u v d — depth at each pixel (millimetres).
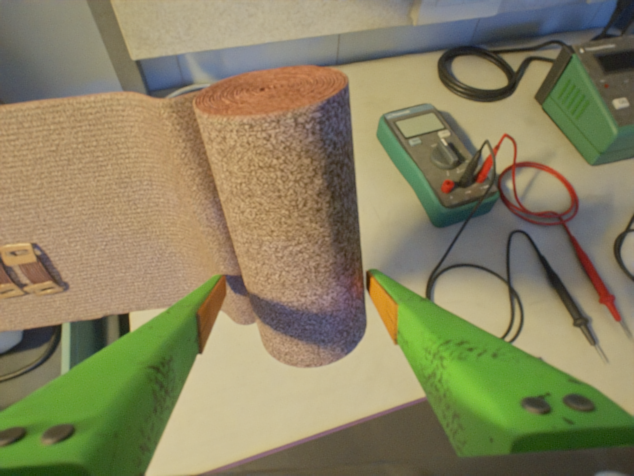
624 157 597
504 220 544
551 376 78
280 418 403
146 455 81
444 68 677
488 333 101
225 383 418
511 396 72
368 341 448
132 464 74
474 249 517
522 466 52
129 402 75
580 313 463
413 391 422
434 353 96
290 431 397
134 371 85
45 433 64
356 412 409
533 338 459
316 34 566
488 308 475
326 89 124
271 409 407
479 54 722
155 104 138
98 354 95
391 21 583
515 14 732
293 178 124
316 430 399
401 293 138
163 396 92
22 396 461
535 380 77
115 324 571
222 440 390
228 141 119
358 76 688
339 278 152
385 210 543
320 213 133
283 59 674
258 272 148
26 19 525
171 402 98
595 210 560
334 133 124
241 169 123
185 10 493
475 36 747
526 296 486
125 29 491
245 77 146
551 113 636
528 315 473
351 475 51
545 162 603
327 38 666
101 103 153
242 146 118
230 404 407
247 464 379
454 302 477
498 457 54
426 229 530
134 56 520
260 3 511
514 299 483
